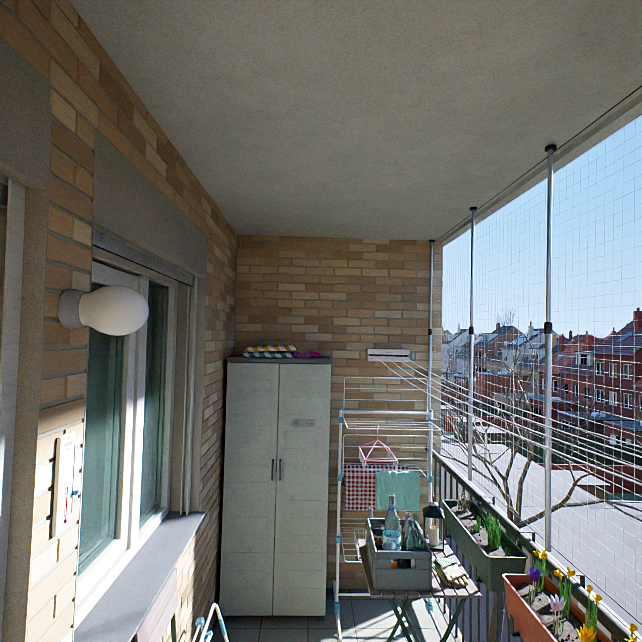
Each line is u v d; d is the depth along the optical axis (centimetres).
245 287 323.8
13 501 90.9
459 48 112.4
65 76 99.0
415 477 294.1
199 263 217.8
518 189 207.7
